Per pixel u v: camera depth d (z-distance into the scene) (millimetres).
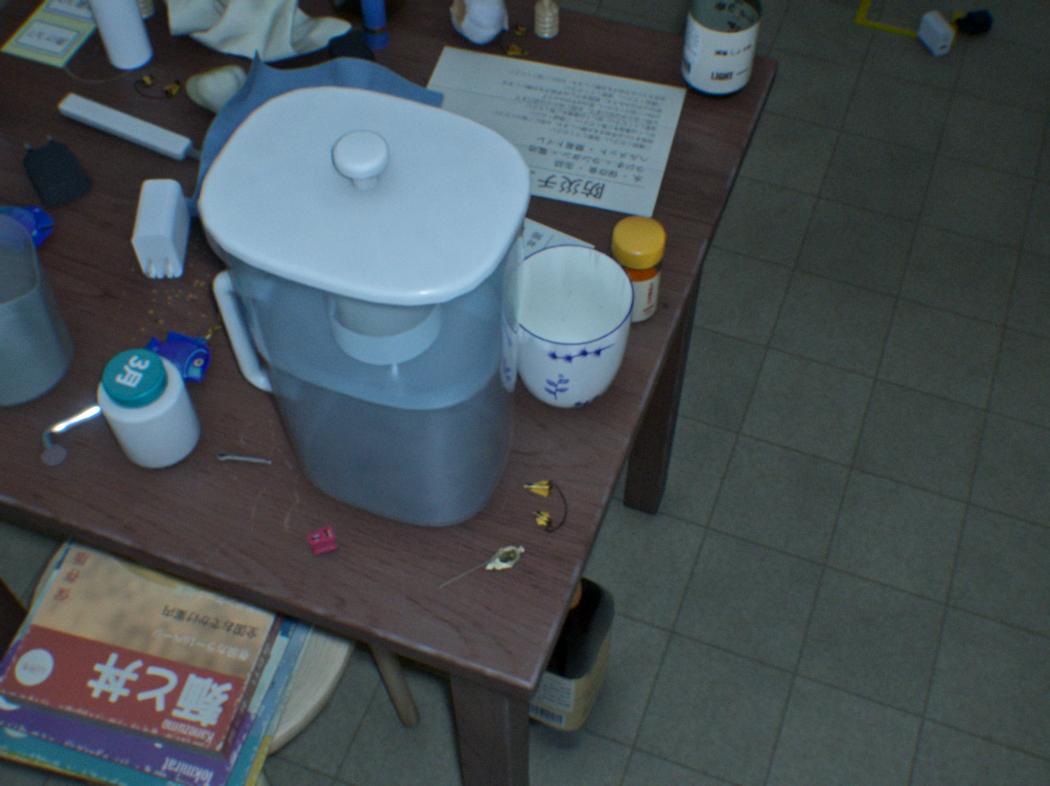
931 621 1550
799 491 1653
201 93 1015
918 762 1452
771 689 1501
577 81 1068
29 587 1576
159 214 920
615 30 1106
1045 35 2153
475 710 929
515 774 1050
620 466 861
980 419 1716
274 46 1058
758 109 1052
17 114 1048
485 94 1059
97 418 879
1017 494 1650
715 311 1820
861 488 1655
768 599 1566
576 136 1031
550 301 881
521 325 804
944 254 1880
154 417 809
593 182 1002
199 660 980
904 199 1942
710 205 991
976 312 1819
